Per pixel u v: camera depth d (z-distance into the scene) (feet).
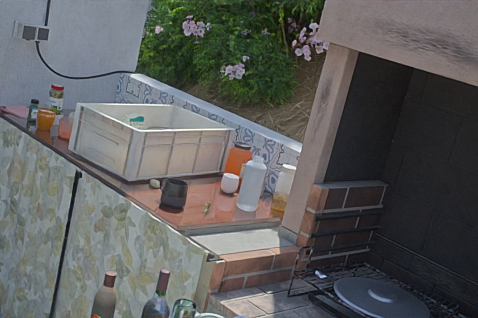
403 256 9.859
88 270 9.740
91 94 13.224
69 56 12.661
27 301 10.971
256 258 8.563
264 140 10.890
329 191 9.092
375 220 10.050
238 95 12.410
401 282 8.999
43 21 12.113
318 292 8.814
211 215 9.194
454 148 9.324
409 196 9.784
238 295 8.356
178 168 10.412
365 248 10.119
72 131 10.355
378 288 8.352
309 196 9.099
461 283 9.254
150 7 17.042
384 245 10.073
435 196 9.508
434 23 7.679
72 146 10.371
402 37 7.957
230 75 12.417
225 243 8.733
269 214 9.783
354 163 9.547
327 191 9.060
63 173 10.104
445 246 9.410
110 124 9.898
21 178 11.064
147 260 8.789
